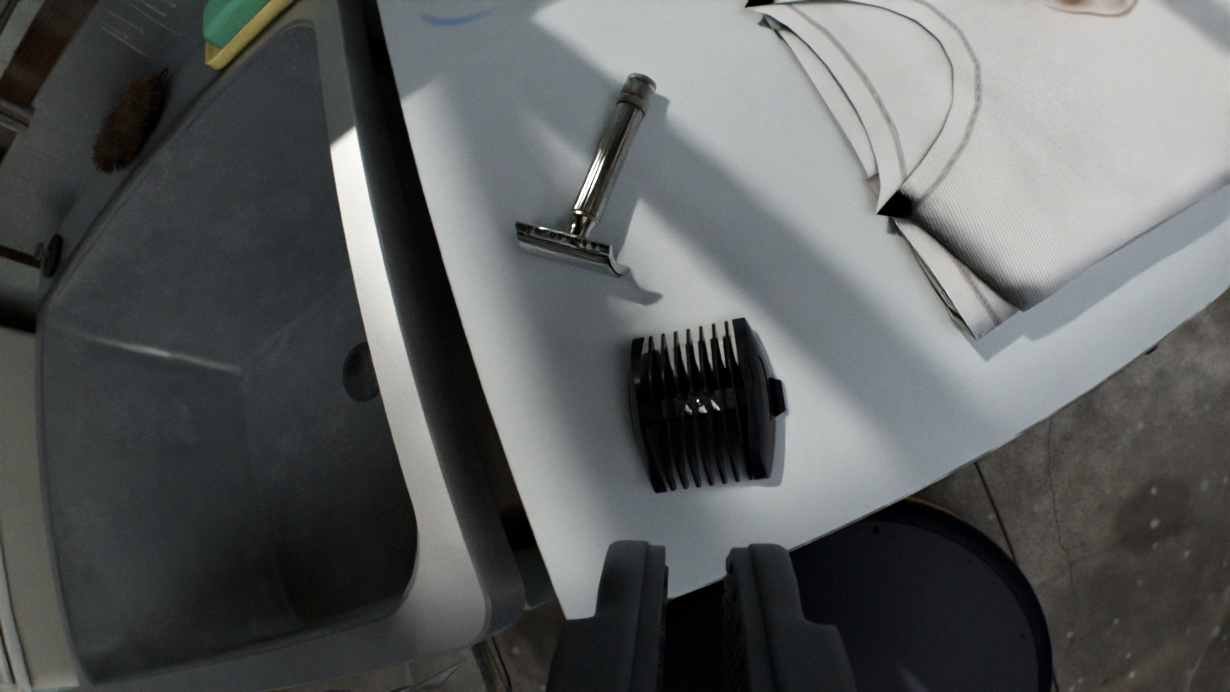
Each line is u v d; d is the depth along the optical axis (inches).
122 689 12.52
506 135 10.90
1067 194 6.85
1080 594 29.09
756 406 7.86
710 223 9.23
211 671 11.05
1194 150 6.04
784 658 2.74
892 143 8.24
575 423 9.32
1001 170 7.38
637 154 9.89
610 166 9.36
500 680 11.28
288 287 25.95
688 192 9.45
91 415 19.73
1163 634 25.72
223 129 16.71
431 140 11.54
